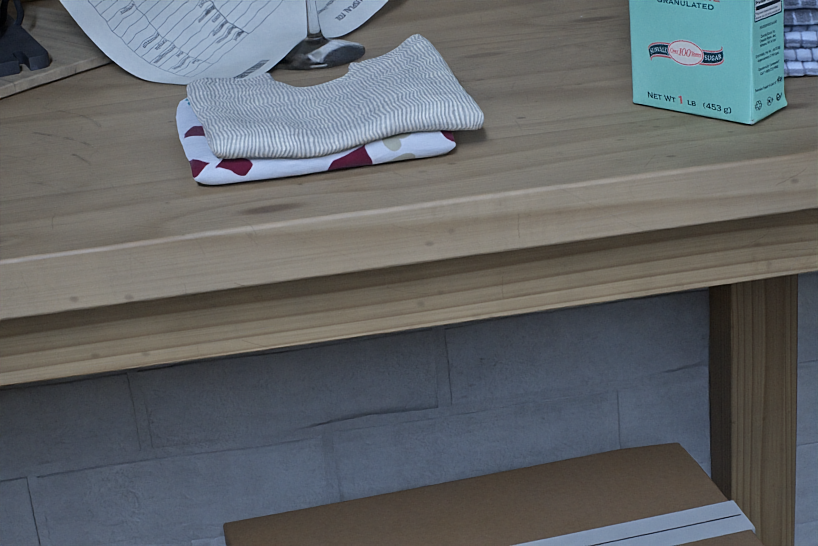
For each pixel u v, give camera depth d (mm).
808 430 1791
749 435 1677
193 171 967
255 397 1675
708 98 1006
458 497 1466
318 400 1687
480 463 1743
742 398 1659
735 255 1037
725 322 1643
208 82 1070
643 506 1425
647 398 1745
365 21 1300
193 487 1702
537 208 934
